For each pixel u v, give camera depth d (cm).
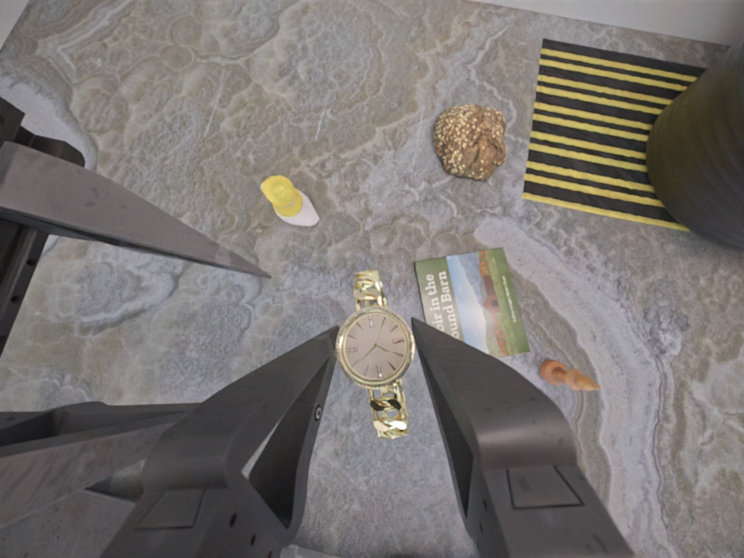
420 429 29.2
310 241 33.2
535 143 35.7
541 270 32.6
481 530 5.4
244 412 6.0
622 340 31.0
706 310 31.7
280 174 34.9
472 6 40.1
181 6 40.0
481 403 5.3
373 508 27.8
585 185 34.6
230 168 35.1
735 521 27.7
